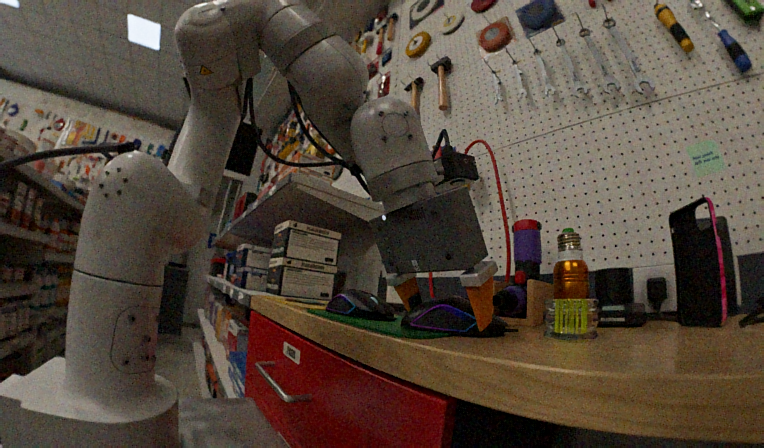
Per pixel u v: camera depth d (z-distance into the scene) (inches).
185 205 8.43
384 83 48.99
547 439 14.20
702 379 2.35
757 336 2.99
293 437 13.25
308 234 33.10
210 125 11.67
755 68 6.56
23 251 26.24
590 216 18.35
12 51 70.14
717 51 9.02
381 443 8.12
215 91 10.56
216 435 8.65
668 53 12.85
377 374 9.39
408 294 12.79
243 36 8.89
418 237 10.34
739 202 8.63
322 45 9.11
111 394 4.56
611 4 16.96
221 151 12.12
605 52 18.01
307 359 13.51
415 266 10.98
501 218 25.22
